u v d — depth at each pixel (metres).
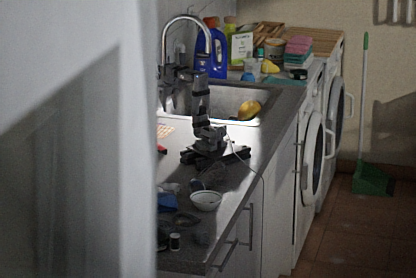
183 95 4.036
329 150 4.934
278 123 3.639
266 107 3.814
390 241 4.649
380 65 5.310
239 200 2.942
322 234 4.704
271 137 3.489
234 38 4.568
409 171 5.385
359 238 4.672
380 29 5.267
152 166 1.162
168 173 3.137
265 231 3.605
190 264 2.557
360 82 5.357
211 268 2.791
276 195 3.784
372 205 5.053
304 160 4.289
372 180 5.372
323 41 5.037
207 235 2.653
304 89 4.068
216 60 4.292
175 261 2.566
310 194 4.345
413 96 5.302
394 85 5.315
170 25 3.853
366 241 4.642
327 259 4.452
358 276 4.302
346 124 5.427
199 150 3.220
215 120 3.648
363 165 5.426
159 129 3.528
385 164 5.411
